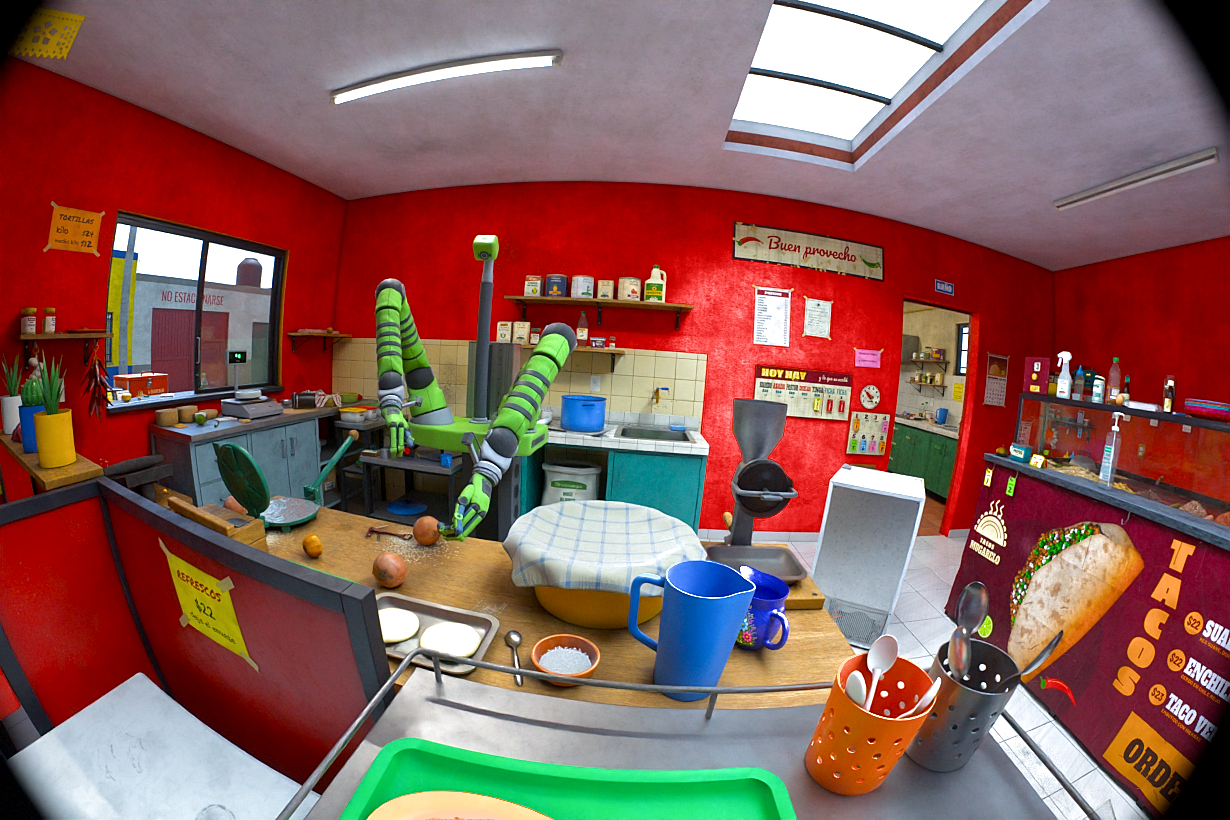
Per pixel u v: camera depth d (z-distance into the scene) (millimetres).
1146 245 1302
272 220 2353
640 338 3085
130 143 1051
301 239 2711
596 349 2861
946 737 249
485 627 682
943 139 1497
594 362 3133
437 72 1492
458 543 1022
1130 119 602
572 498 2827
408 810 225
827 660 602
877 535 1685
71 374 1013
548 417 2951
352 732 273
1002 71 853
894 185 2194
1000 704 224
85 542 410
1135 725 426
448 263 3155
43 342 828
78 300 1003
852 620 1755
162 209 1415
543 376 1037
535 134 2244
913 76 1336
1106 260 1837
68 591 345
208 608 447
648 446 2587
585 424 2728
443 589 797
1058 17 461
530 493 2909
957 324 4357
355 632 394
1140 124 579
